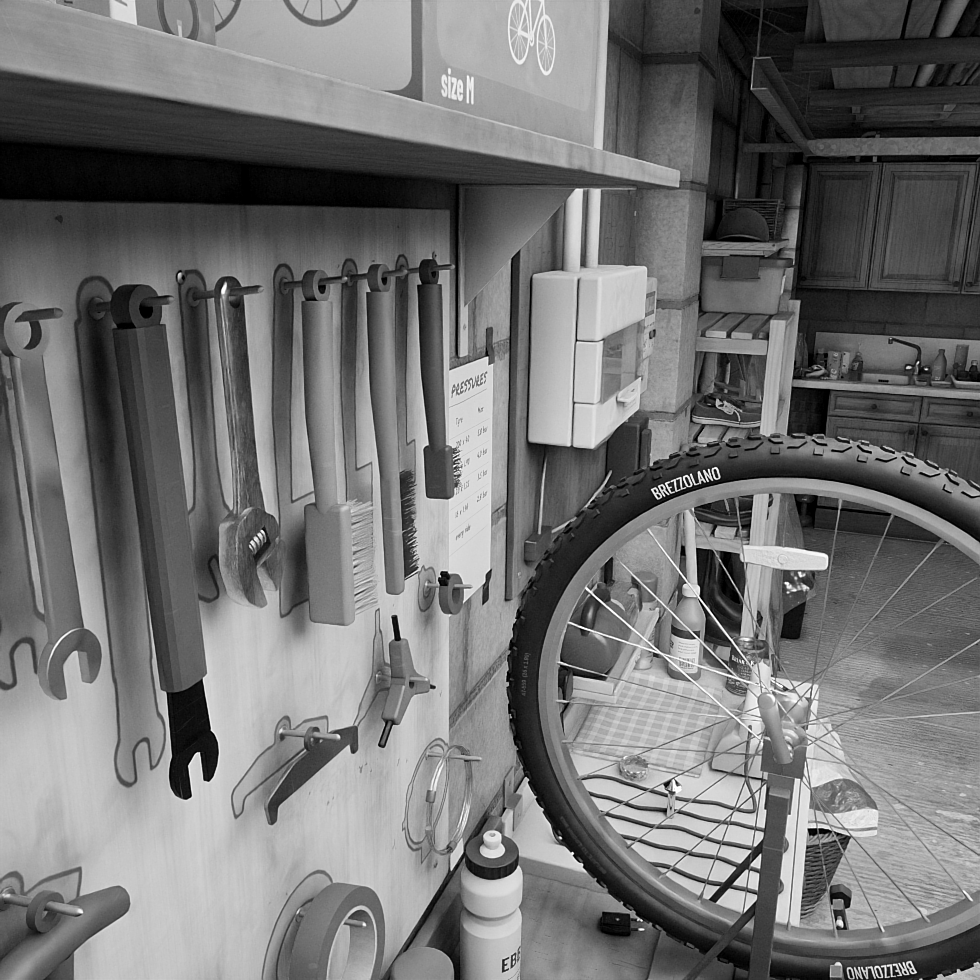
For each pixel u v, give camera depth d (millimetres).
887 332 5894
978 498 900
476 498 1180
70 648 462
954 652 4162
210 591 621
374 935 813
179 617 524
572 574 1071
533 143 579
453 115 463
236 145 458
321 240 702
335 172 762
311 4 487
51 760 505
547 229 1299
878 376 5830
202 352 586
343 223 729
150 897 597
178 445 515
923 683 3880
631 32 1669
